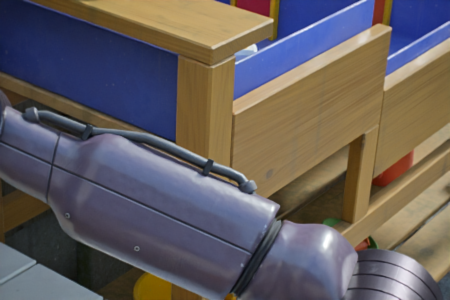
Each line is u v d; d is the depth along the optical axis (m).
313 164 1.327
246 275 0.662
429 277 0.686
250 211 0.661
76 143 0.673
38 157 0.668
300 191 2.098
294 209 2.049
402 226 2.002
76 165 0.663
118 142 0.666
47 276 1.216
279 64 1.228
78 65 1.268
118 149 0.663
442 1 1.699
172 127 1.209
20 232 1.837
